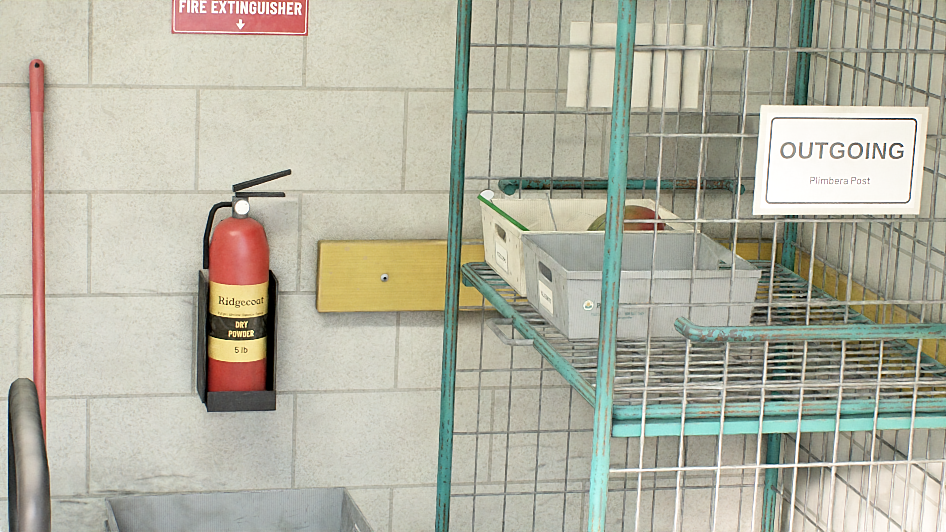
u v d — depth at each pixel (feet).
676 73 13.624
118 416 14.029
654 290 11.689
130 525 13.900
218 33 13.628
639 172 14.477
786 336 10.288
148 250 13.834
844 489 13.894
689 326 10.235
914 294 12.863
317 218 14.042
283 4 13.682
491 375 14.555
